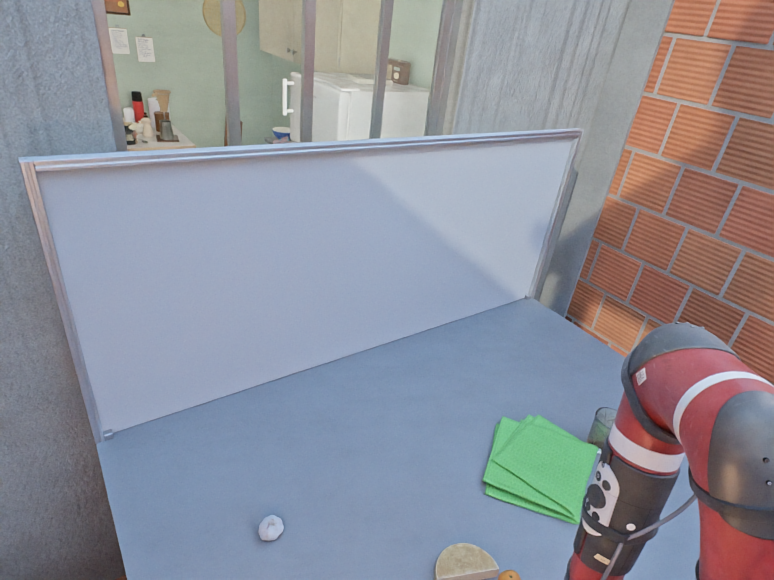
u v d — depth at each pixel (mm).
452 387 1532
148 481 1130
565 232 2291
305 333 1451
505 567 1052
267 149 1096
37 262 1106
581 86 1912
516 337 1812
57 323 1193
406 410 1422
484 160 1542
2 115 952
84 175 933
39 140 1004
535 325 1899
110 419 1212
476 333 1804
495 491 1208
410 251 1544
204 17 3867
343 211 1321
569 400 1543
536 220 1858
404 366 1593
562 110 1913
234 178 1105
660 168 1899
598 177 2099
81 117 1026
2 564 1420
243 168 1106
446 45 1529
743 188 1690
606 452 656
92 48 983
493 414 1450
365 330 1597
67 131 1024
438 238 1590
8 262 1073
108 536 1600
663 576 1076
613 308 2188
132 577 949
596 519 665
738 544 451
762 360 1753
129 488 1109
